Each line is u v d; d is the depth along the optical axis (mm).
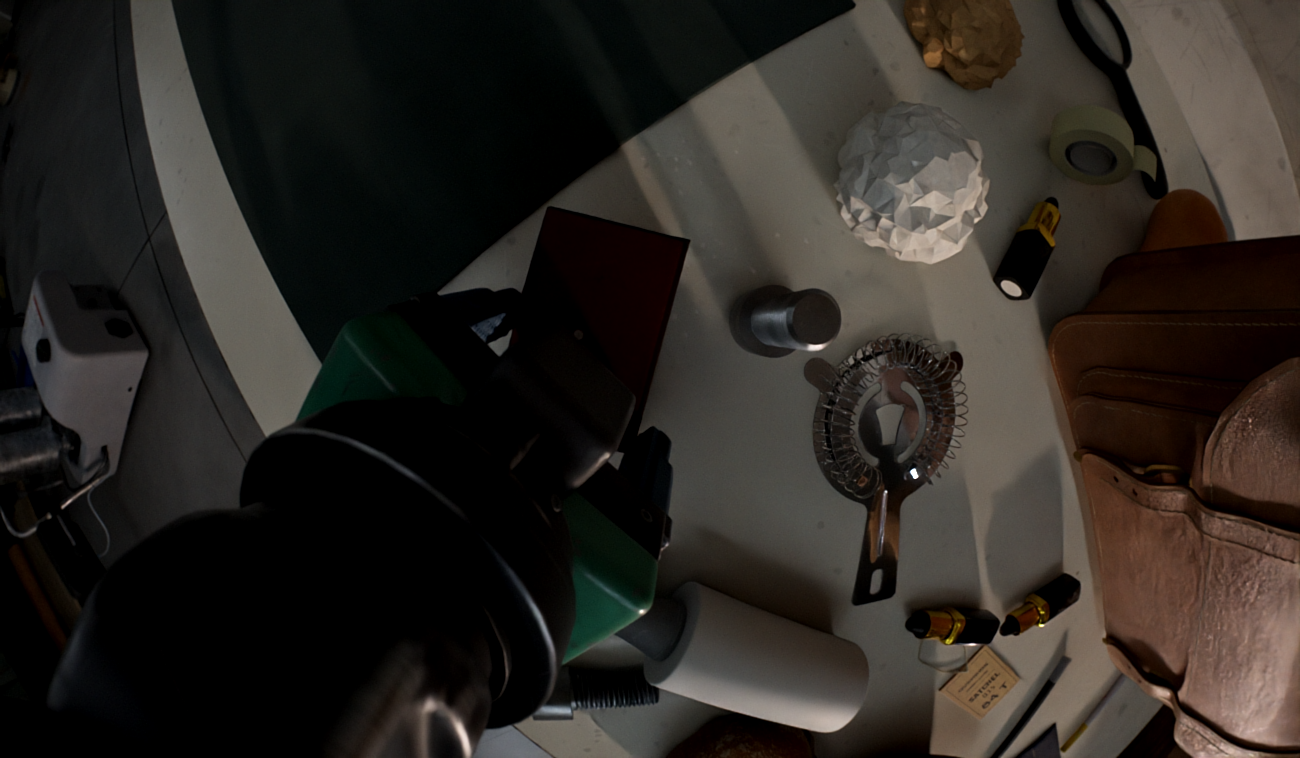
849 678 173
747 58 191
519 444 61
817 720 167
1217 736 83
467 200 188
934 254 173
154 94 166
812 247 203
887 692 225
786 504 211
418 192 186
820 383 206
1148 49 212
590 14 185
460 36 181
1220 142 197
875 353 207
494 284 195
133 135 826
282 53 172
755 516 210
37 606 576
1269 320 74
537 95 187
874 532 214
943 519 218
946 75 202
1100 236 216
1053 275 214
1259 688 62
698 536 209
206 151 176
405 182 185
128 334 814
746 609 186
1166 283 145
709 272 201
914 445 213
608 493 96
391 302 188
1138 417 143
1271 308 74
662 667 169
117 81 785
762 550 212
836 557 215
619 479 105
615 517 91
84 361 620
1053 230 193
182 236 178
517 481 63
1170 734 282
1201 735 96
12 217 727
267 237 181
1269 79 116
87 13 687
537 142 188
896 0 197
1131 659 179
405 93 182
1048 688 235
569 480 76
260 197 179
